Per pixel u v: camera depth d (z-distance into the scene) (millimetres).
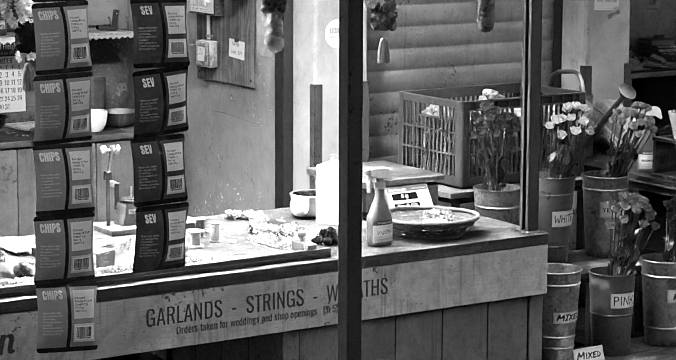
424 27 7181
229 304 5296
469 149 6563
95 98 7648
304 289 5421
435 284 5664
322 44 6751
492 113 6204
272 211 6208
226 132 7298
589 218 6612
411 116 6698
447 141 6603
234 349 5696
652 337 6409
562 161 6456
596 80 7435
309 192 6184
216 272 5288
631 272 6244
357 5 2668
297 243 5488
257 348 5585
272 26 5228
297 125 6872
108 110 7616
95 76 7743
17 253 5520
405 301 5614
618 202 6580
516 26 7404
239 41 7139
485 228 5931
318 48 6744
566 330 6138
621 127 6519
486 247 5746
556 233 6476
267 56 7007
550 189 6441
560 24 7486
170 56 2527
